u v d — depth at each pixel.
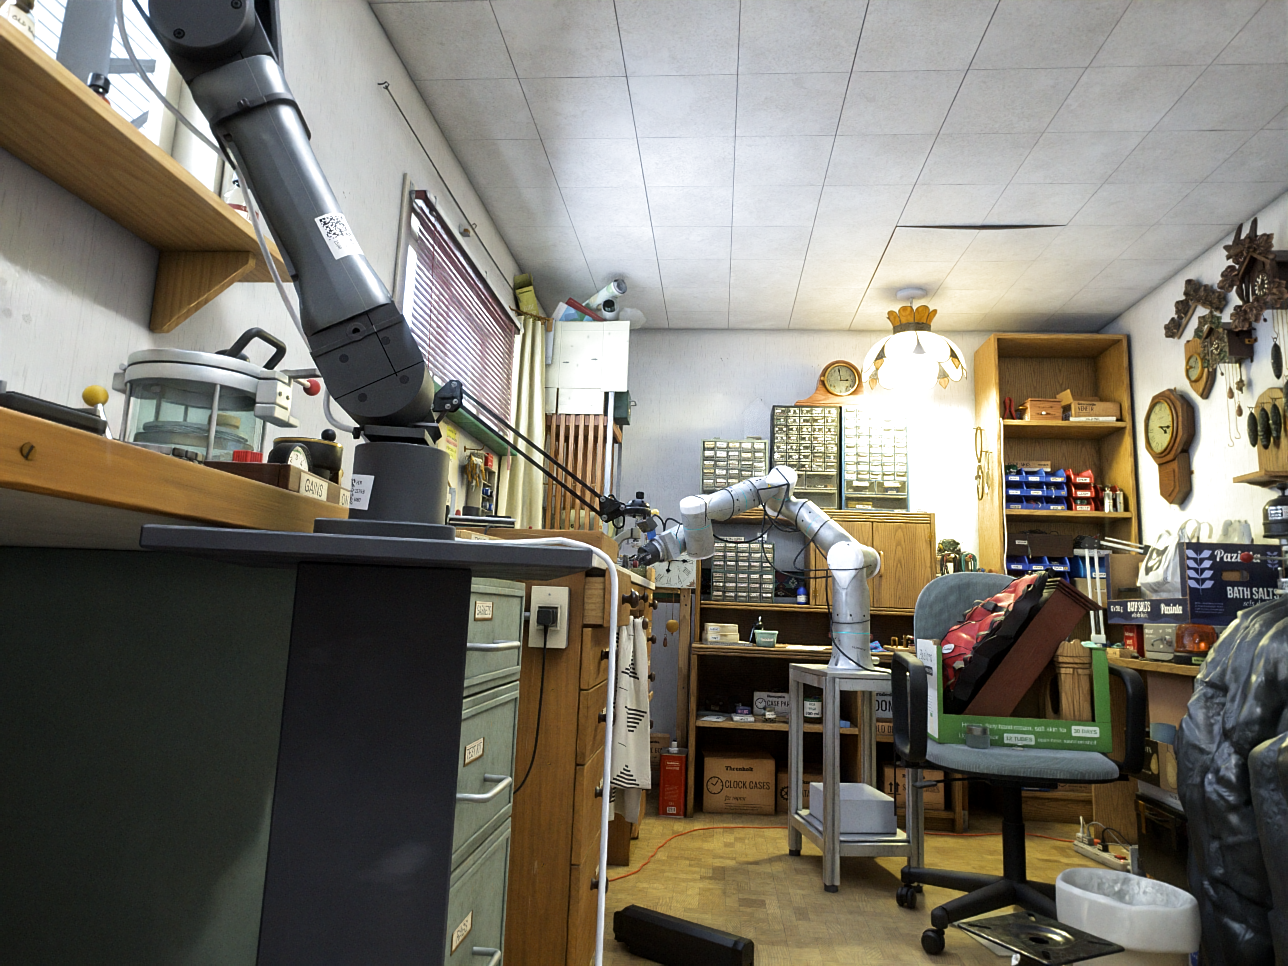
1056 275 3.520
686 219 3.148
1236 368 2.952
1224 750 1.813
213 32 0.544
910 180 2.808
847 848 2.542
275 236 0.553
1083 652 2.273
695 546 2.934
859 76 2.281
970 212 3.009
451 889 0.966
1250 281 2.798
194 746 0.844
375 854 0.475
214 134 0.559
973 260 3.385
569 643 1.639
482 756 1.093
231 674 0.853
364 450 0.535
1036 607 2.382
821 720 3.602
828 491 3.939
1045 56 2.172
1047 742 2.226
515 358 3.463
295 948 0.459
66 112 0.954
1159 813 2.234
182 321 1.323
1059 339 3.868
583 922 1.634
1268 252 2.660
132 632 0.870
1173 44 2.110
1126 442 3.772
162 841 0.832
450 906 0.973
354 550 0.436
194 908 0.818
